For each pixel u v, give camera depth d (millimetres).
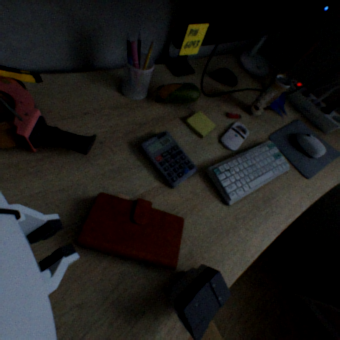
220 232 457
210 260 420
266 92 642
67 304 320
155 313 348
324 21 988
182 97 579
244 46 949
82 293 329
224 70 723
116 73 593
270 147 621
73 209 381
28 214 146
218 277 335
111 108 525
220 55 842
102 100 528
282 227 521
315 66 1024
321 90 1032
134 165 467
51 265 150
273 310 1154
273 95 632
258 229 495
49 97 480
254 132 673
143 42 614
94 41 535
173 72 682
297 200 585
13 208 139
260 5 410
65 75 527
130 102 557
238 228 478
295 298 1228
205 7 331
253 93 786
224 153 582
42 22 467
